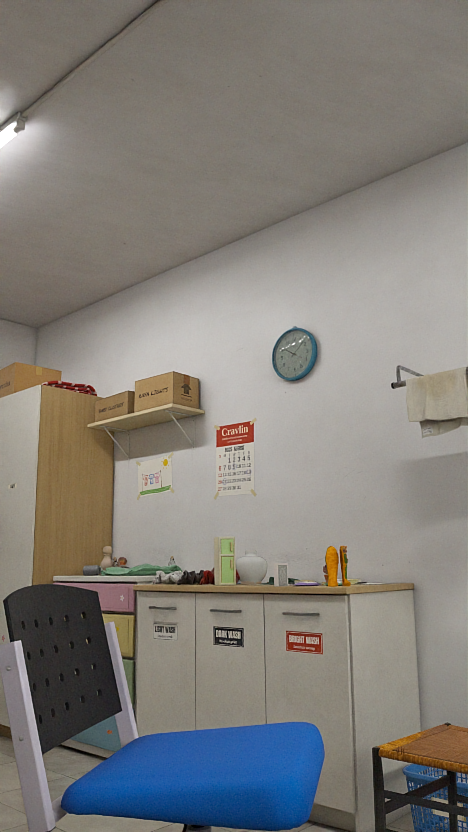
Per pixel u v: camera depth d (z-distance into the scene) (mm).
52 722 1316
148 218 3617
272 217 3624
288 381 3462
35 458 3899
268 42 2391
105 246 3924
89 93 2641
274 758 1195
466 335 2845
